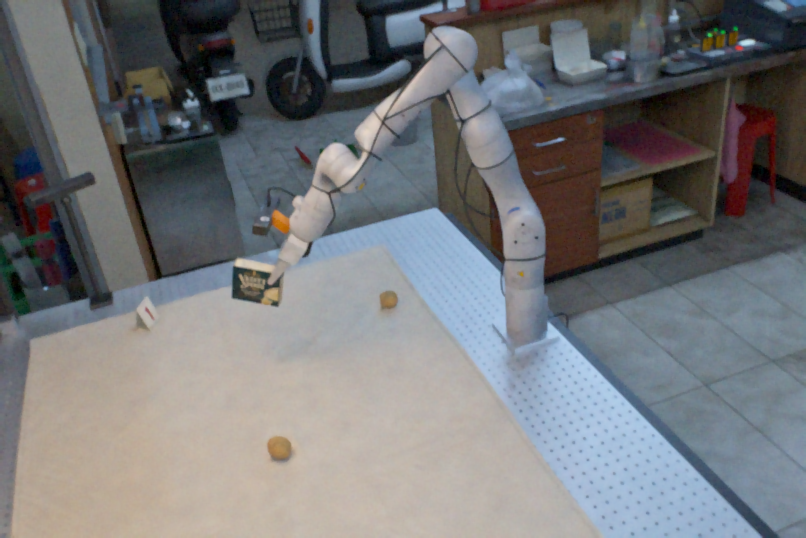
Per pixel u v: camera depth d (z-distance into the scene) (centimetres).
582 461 148.8
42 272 310.6
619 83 317.7
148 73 407.7
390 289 208.1
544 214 320.0
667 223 363.4
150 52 785.3
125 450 163.3
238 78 510.8
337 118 566.1
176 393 178.1
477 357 179.1
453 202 349.0
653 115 380.0
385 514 141.9
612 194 341.1
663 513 136.8
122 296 218.6
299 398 172.3
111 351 195.2
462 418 161.8
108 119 301.5
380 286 209.9
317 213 156.7
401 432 159.8
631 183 342.9
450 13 323.8
